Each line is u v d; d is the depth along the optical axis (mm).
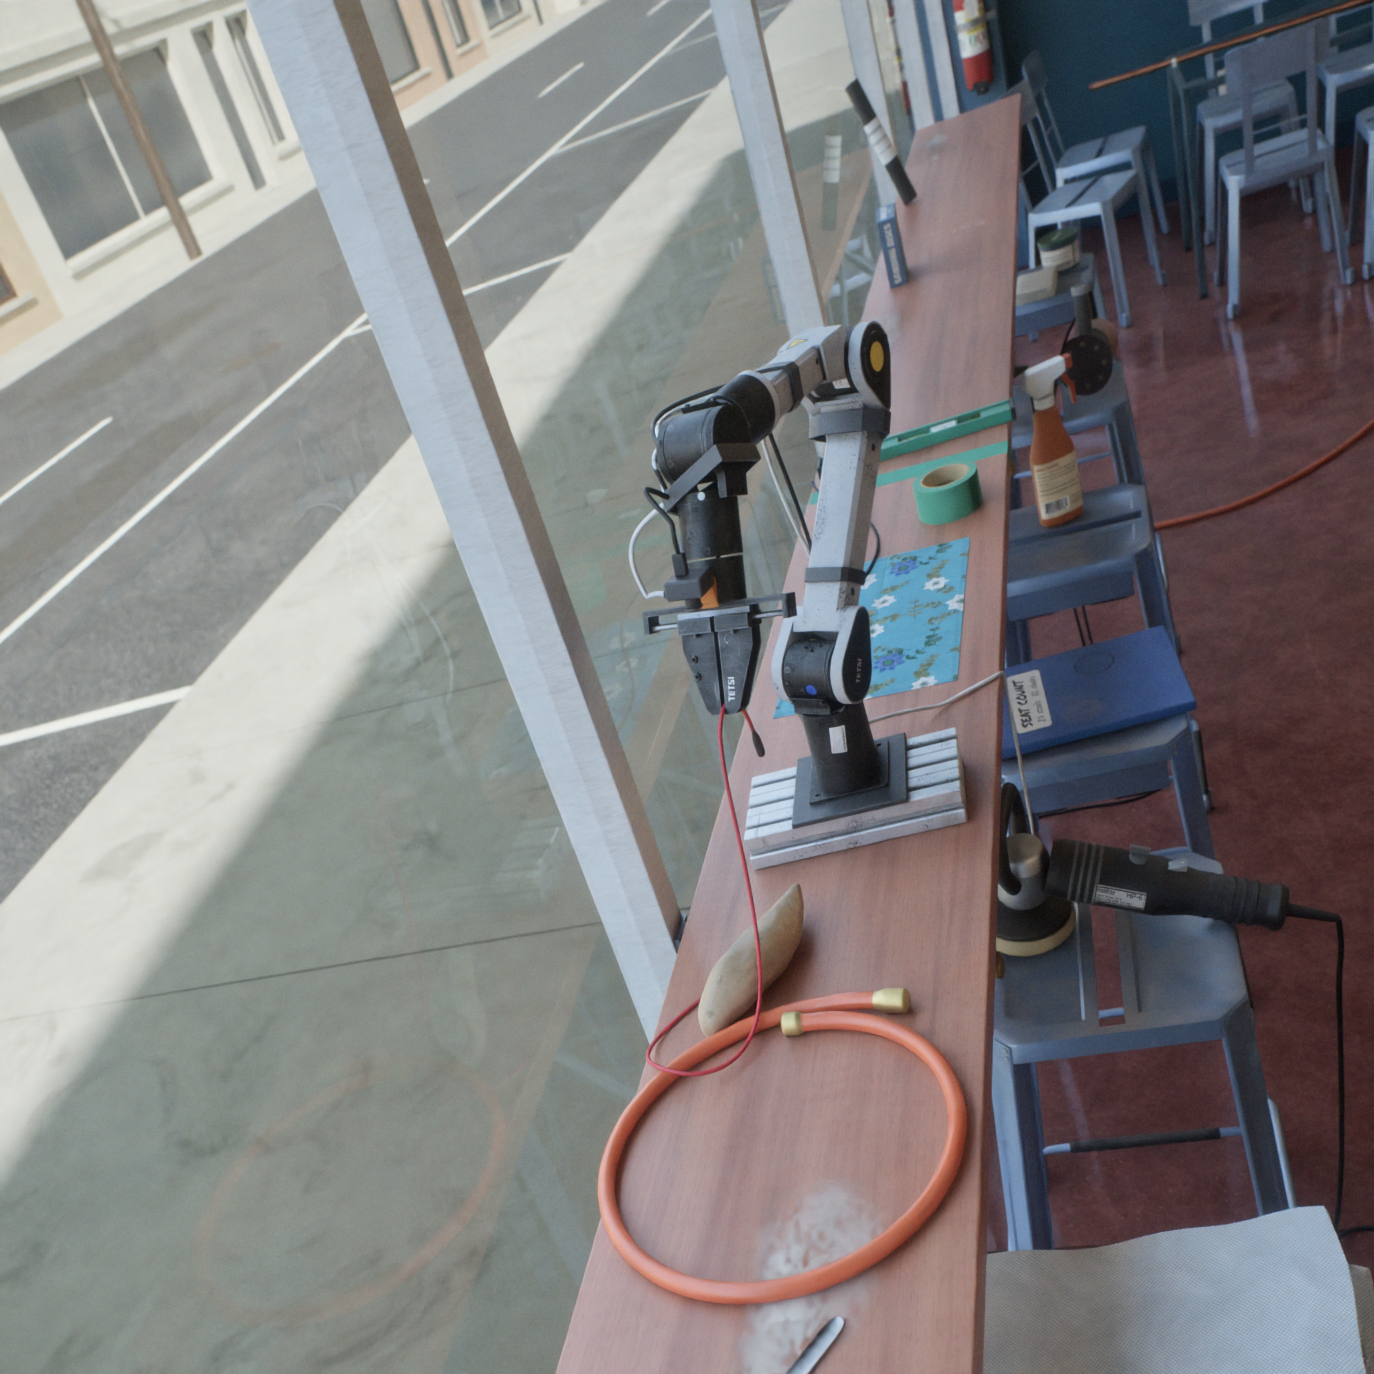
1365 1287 1206
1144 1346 1174
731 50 2548
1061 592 2550
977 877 1389
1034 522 2721
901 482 2243
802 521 1446
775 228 2704
